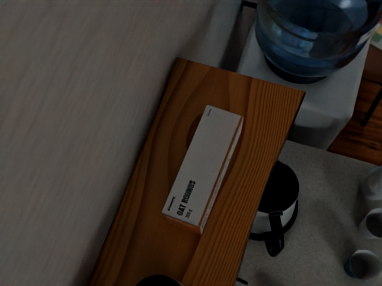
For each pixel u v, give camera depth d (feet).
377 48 5.944
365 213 3.799
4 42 0.953
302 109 3.956
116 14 1.491
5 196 1.145
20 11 0.975
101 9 1.368
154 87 2.222
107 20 1.435
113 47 1.551
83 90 1.415
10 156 1.111
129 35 1.667
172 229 2.173
